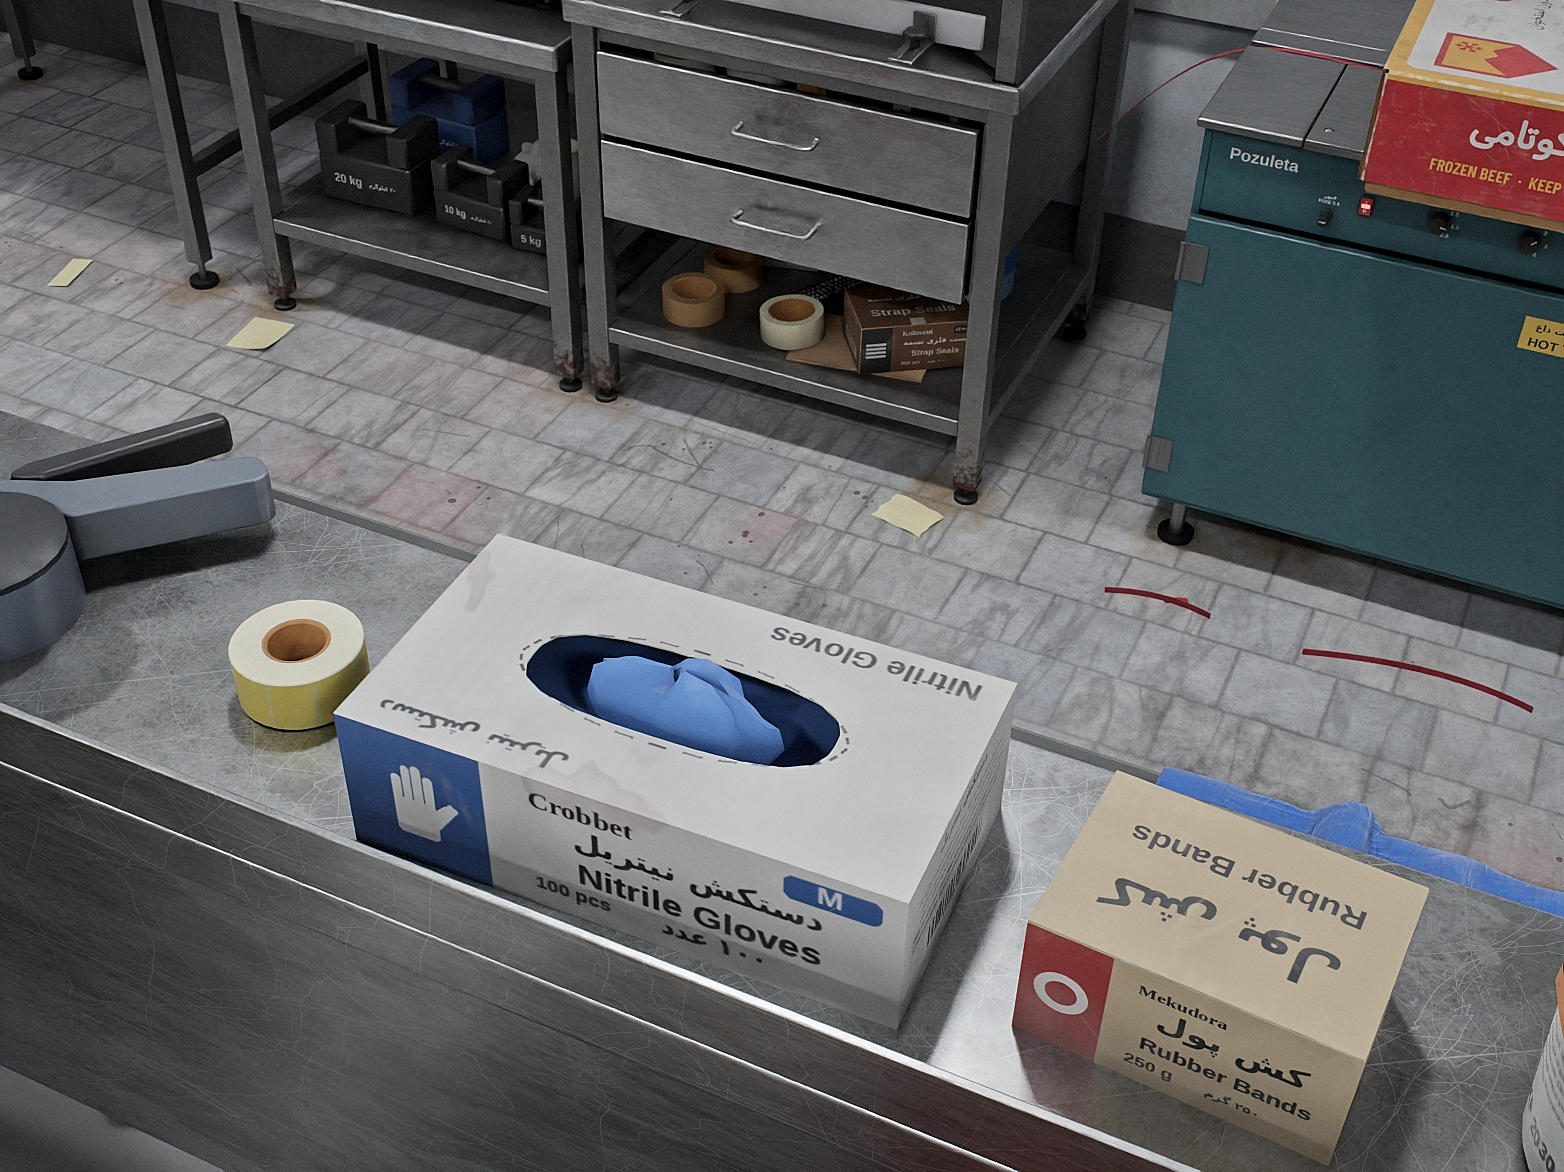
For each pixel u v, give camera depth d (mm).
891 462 3189
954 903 721
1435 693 2750
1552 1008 690
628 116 2922
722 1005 648
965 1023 679
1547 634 2864
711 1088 682
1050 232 3626
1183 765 2618
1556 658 2819
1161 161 3441
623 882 689
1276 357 2711
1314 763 2627
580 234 3293
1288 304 2654
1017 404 3342
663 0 2894
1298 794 2577
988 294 2837
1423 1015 686
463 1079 797
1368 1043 602
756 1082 667
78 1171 1074
